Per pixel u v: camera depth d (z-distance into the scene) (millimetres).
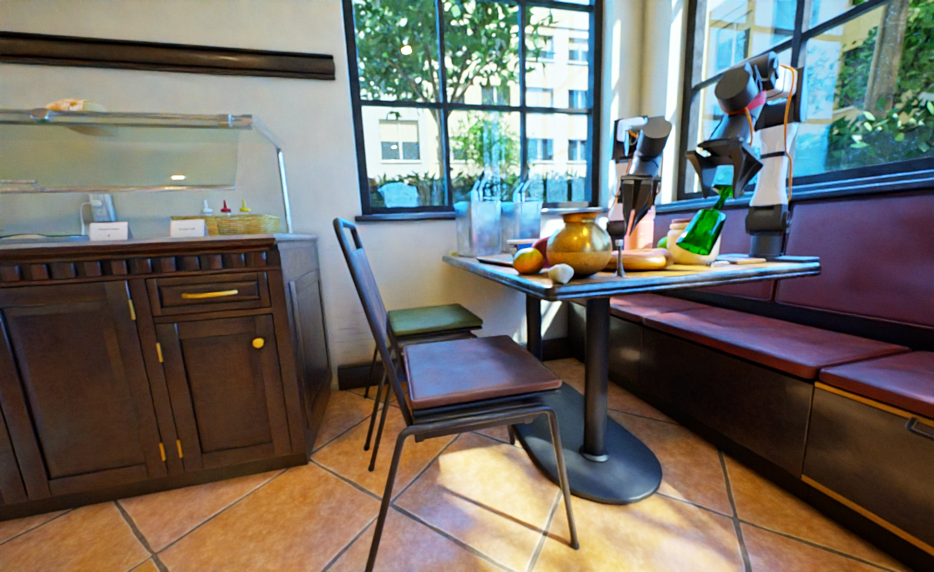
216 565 851
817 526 880
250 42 1488
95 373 978
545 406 766
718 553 821
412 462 1204
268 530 947
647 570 789
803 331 1131
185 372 1034
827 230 1136
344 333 1779
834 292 1120
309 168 1620
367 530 932
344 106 1614
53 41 1321
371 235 1735
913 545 757
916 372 794
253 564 849
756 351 1005
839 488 848
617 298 1806
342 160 1648
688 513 938
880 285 1016
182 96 1460
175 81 1446
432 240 1813
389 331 1047
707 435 1240
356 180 1677
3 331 912
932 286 918
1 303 902
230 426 1089
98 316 959
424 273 1830
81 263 933
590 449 1141
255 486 1121
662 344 1364
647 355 1449
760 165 676
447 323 1353
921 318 938
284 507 1026
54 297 927
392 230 1756
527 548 857
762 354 988
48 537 958
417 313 1535
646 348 1451
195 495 1093
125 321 975
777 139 820
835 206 1118
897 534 754
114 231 958
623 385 1672
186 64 1433
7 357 922
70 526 993
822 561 790
